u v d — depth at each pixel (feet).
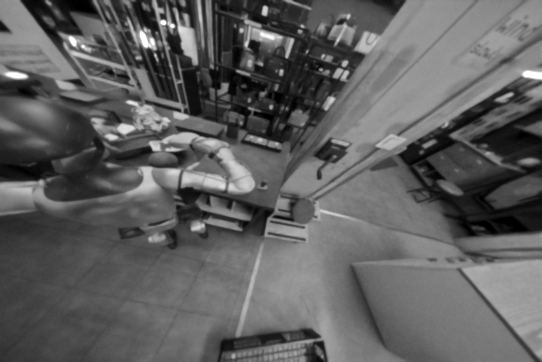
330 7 7.061
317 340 2.773
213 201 2.793
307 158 2.886
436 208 7.352
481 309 2.148
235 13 4.139
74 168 0.847
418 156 9.590
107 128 1.540
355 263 4.232
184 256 3.615
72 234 3.433
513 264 2.691
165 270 3.347
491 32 1.197
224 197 1.894
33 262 2.979
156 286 3.129
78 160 0.897
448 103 1.638
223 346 2.633
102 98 2.725
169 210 1.530
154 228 1.894
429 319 2.651
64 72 5.439
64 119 0.649
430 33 1.267
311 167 3.097
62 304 2.686
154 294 3.038
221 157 1.394
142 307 2.875
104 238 3.514
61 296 2.749
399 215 6.384
